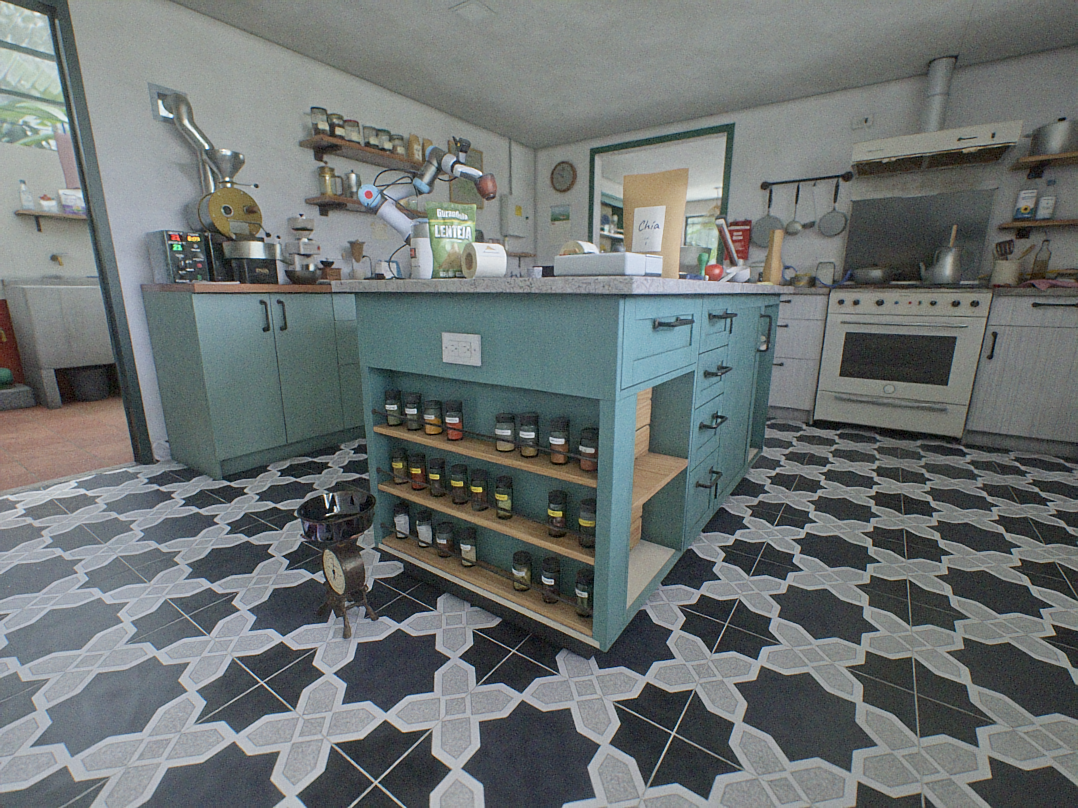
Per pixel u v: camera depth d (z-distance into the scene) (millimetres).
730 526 1871
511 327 1070
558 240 4811
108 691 1093
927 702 1071
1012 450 2786
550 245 4877
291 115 2870
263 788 881
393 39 2693
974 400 2800
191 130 2345
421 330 1234
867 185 3362
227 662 1179
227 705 1057
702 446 1517
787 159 3604
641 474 1293
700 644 1245
